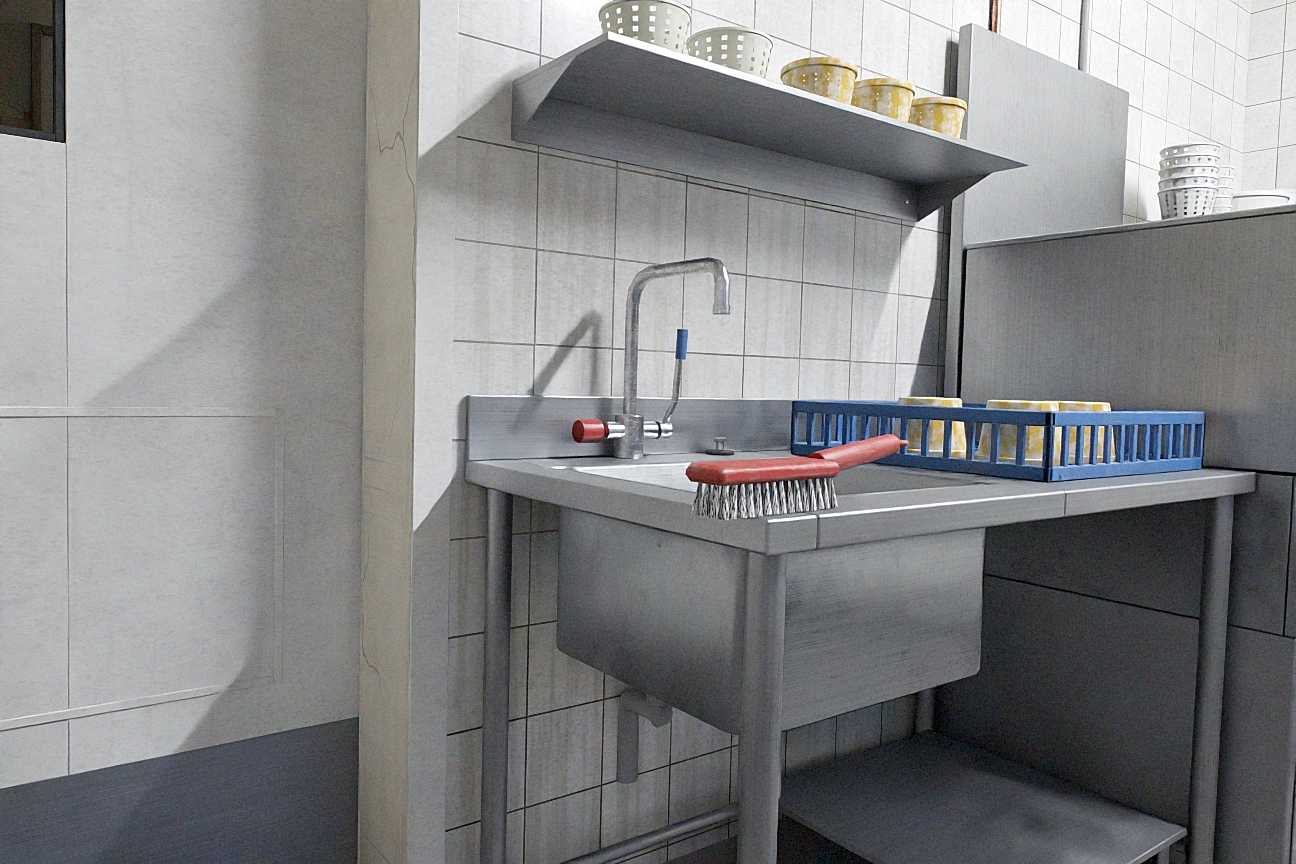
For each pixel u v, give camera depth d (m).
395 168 1.361
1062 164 2.216
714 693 1.014
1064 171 2.223
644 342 1.557
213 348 1.355
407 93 1.321
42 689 1.250
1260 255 1.536
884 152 1.694
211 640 1.376
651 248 1.555
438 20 1.300
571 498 1.121
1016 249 1.895
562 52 1.430
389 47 1.377
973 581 1.212
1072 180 2.247
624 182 1.514
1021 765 1.803
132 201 1.282
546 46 1.412
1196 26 2.725
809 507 0.913
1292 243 1.499
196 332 1.340
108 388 1.277
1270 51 2.906
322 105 1.431
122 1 1.262
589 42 1.204
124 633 1.306
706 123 1.536
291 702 1.453
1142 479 1.347
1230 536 1.530
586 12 1.452
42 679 1.249
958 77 1.996
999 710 1.928
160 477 1.322
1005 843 1.490
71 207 1.239
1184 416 1.502
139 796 1.328
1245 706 1.554
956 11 2.024
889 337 1.947
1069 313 1.805
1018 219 2.115
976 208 2.014
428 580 1.338
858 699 1.082
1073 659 1.797
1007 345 1.913
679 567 1.062
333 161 1.446
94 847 1.297
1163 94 2.624
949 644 1.187
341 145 1.452
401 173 1.342
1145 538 1.685
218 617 1.380
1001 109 2.050
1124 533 1.716
